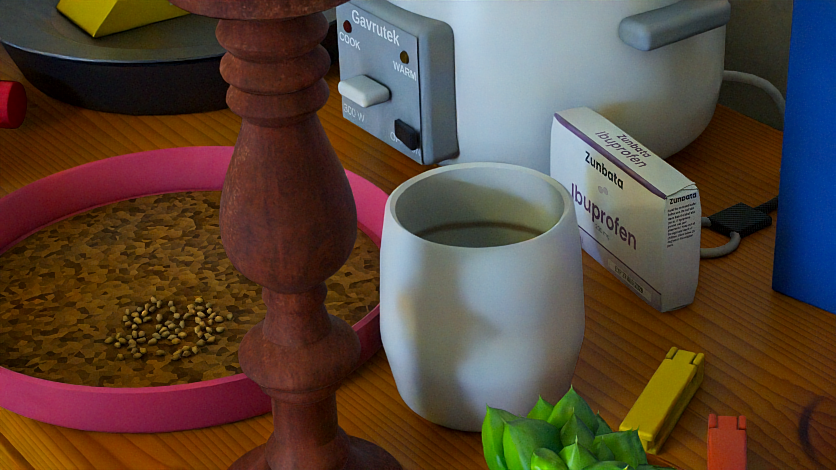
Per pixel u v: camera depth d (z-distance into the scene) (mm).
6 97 957
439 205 729
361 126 908
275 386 618
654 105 863
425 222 730
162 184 894
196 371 744
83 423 712
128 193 891
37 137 971
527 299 669
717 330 769
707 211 866
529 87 844
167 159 890
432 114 855
